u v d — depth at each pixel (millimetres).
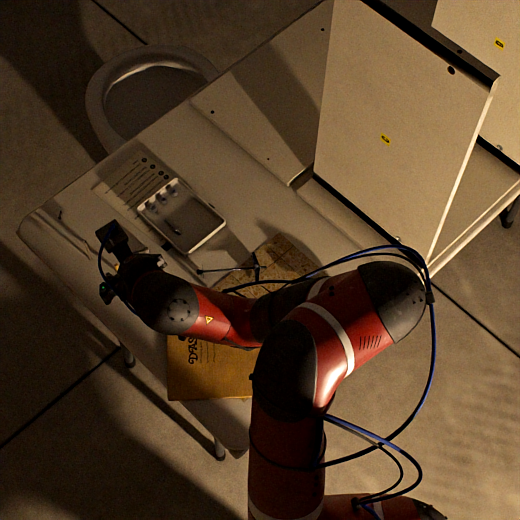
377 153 1580
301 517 1195
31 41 2824
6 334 2344
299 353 1022
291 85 1945
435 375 2305
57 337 2342
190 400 1616
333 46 1468
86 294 1715
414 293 1095
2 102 2707
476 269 2454
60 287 2411
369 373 2305
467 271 2451
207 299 1422
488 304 2403
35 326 2356
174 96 2369
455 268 2455
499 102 1742
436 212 1560
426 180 1518
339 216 1787
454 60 1265
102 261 1750
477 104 1290
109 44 2822
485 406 2266
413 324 1105
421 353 2333
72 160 2609
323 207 1797
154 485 2161
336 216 1787
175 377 1633
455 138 1381
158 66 2332
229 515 2129
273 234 1784
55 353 2320
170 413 2247
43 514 2125
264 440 1113
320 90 1939
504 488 2168
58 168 2595
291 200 1823
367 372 2306
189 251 1745
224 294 1456
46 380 2285
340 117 1595
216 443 2071
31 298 2395
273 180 1845
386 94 1443
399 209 1649
